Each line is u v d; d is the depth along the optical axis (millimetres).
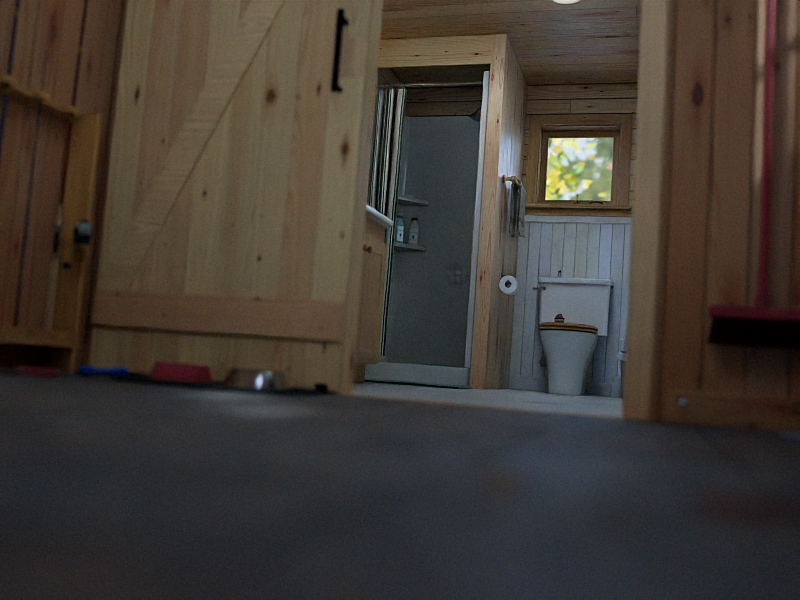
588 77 5714
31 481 557
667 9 2333
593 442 1307
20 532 407
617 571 422
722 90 2283
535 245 5834
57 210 2546
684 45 2325
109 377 2291
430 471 787
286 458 804
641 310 2276
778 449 1435
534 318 5787
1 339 2265
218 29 2724
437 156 6088
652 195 2297
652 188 2299
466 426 1476
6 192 2427
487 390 4732
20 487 531
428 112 6162
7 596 304
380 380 4941
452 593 359
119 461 690
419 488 670
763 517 622
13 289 2475
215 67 2697
